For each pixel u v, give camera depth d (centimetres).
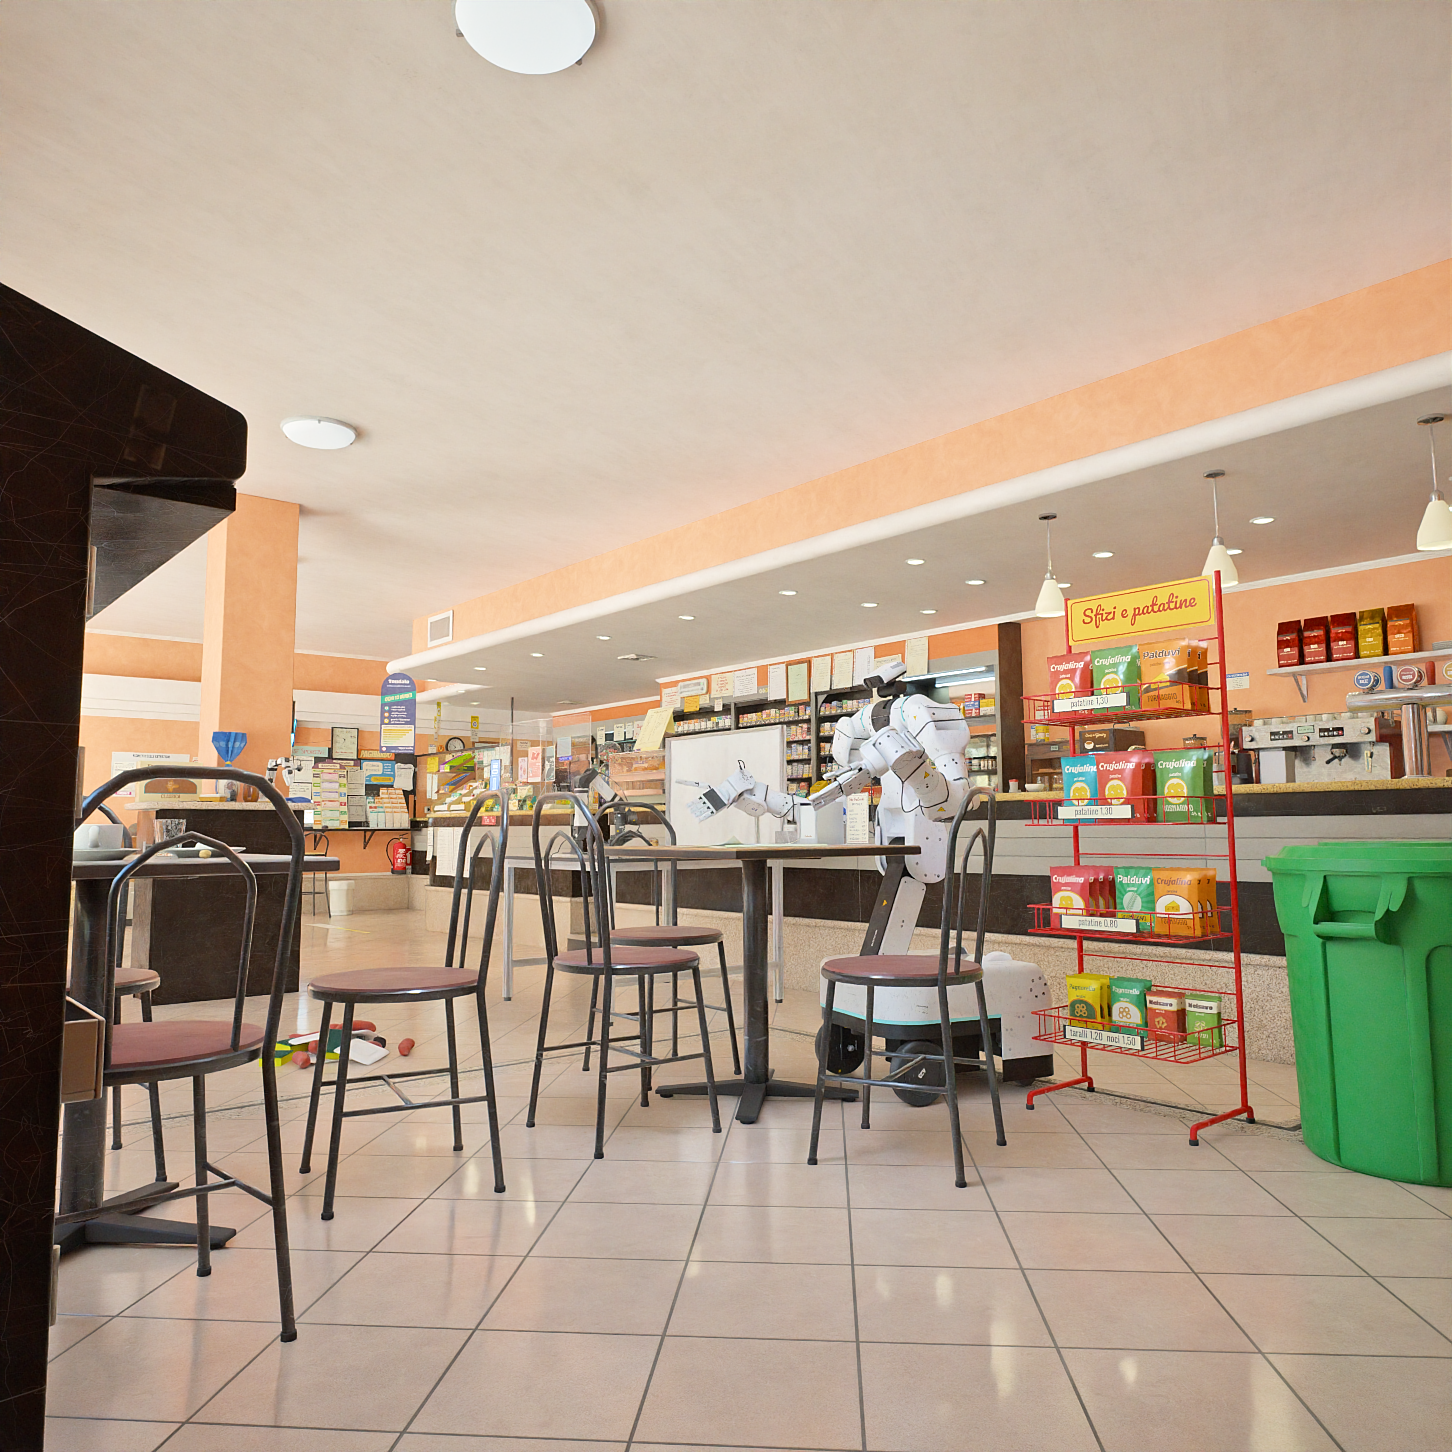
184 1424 146.4
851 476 642.4
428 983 239.6
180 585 939.0
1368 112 324.9
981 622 823.7
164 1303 184.1
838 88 313.7
